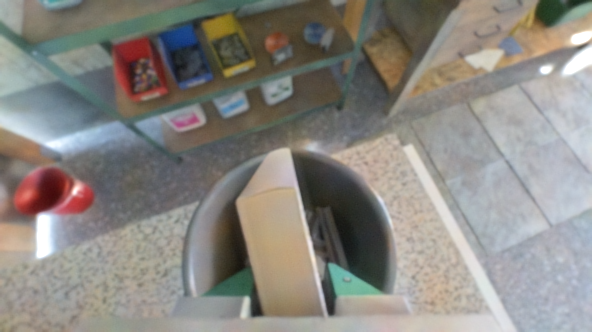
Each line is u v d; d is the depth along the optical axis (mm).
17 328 556
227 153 1642
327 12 1333
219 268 473
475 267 620
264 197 98
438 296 593
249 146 1657
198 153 1633
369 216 456
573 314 1325
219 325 76
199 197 1528
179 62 1171
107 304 578
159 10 748
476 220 1495
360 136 1695
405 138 1686
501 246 1443
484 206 1526
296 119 1739
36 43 698
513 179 1591
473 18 1061
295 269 102
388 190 686
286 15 1321
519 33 1787
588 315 1326
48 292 584
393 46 1722
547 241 1462
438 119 1743
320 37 1224
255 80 1173
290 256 101
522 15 1179
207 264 437
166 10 751
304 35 1257
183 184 1563
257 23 1298
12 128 1454
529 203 1536
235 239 557
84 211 1483
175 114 1370
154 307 577
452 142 1680
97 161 1604
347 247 584
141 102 1117
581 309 1335
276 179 114
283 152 240
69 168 1590
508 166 1623
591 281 1385
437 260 622
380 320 79
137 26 761
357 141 1673
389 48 1715
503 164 1628
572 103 1809
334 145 1665
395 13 1400
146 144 1649
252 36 1265
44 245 1416
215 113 1581
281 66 1199
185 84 1118
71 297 581
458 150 1660
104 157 1621
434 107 1790
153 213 1491
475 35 1156
